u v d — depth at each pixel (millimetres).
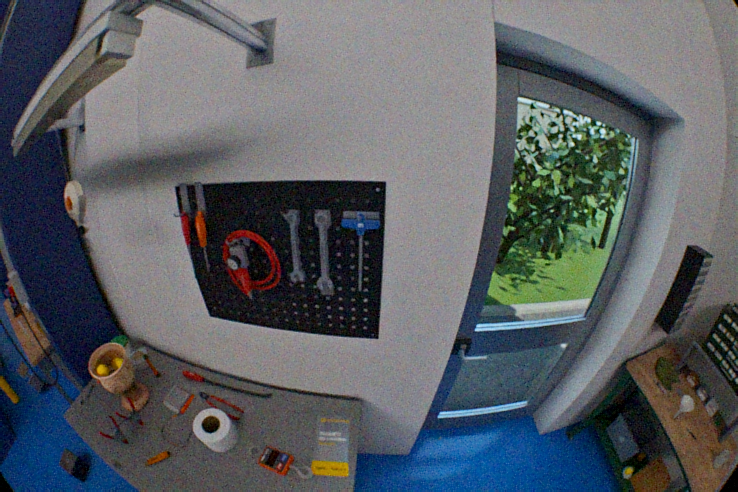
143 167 630
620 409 970
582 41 386
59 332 526
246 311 795
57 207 576
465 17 427
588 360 1001
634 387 976
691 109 318
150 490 307
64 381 935
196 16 250
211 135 585
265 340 864
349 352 847
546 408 1252
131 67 484
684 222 521
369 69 507
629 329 766
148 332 987
